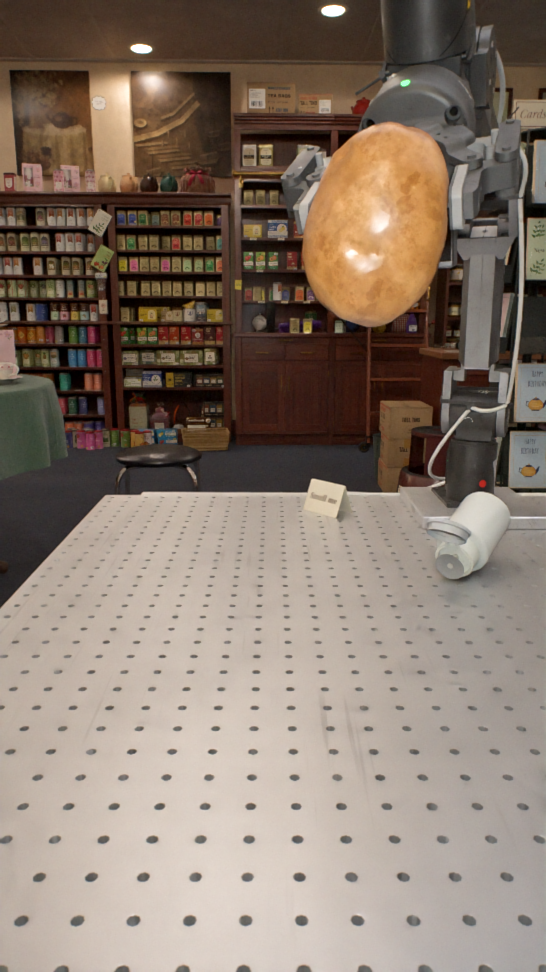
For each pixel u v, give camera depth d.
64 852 0.359
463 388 0.975
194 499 1.050
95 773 0.421
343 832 0.374
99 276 5.324
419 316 5.463
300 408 5.458
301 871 0.348
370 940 0.309
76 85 5.290
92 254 5.334
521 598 0.685
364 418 5.486
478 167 0.388
